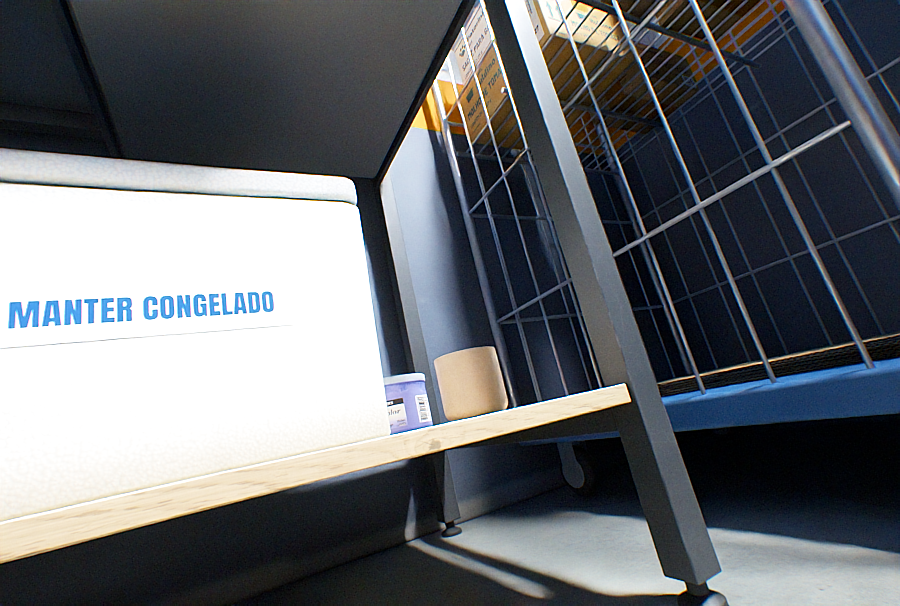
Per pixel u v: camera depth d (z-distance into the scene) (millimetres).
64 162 373
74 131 746
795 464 754
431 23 608
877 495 538
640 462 398
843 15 906
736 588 389
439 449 303
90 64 569
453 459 901
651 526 392
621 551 531
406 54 648
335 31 588
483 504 896
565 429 490
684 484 387
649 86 613
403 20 594
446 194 1142
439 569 614
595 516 704
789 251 1086
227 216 419
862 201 962
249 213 430
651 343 1300
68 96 719
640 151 1442
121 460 326
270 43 585
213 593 660
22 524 202
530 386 1051
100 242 365
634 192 1473
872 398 418
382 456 284
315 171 872
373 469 824
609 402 387
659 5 593
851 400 432
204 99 649
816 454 792
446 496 798
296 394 396
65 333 335
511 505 923
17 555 198
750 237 1162
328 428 399
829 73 433
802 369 567
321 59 625
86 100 733
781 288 1107
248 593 678
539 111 488
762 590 378
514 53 520
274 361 396
